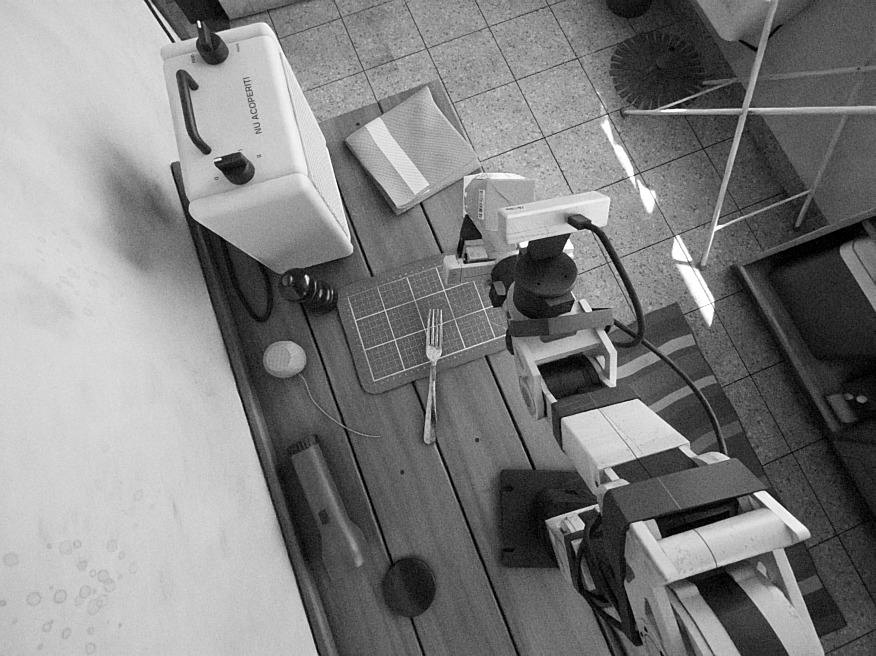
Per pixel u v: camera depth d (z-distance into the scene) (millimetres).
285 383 561
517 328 338
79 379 311
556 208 295
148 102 618
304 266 568
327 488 497
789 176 1456
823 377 1266
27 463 251
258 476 508
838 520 1279
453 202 610
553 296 318
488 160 1520
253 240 449
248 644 376
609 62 1598
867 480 1180
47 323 302
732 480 209
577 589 351
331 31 1631
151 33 744
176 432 393
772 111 1016
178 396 417
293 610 468
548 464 539
